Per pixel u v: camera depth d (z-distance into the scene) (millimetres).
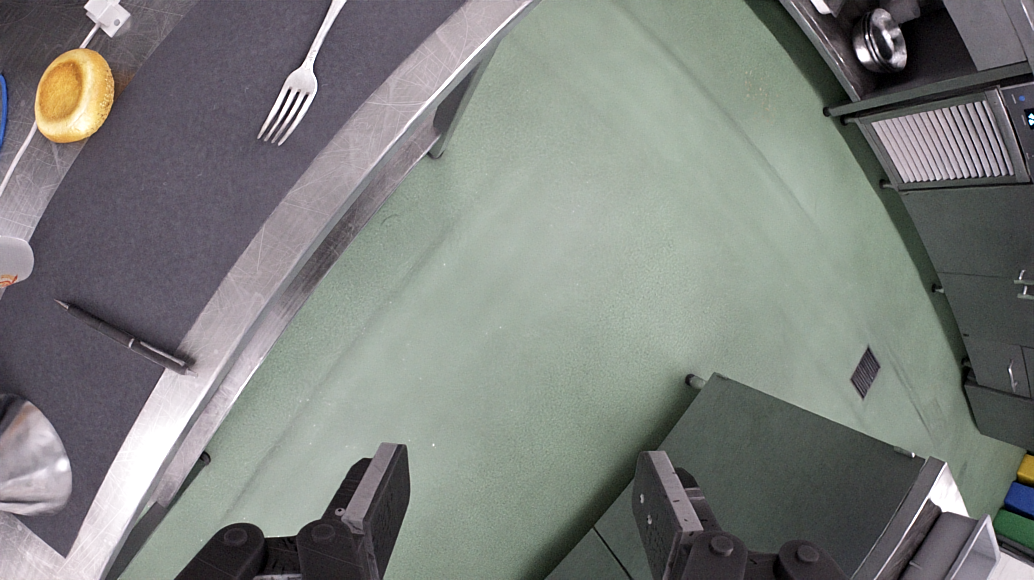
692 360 1444
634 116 1320
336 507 99
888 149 1371
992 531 508
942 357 1896
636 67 1308
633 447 1423
